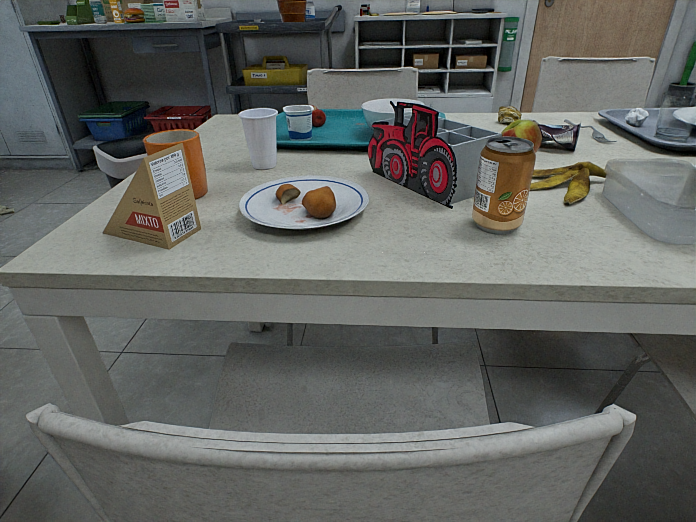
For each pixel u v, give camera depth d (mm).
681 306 483
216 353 1460
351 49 3009
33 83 2798
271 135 785
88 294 538
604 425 241
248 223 623
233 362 791
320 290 505
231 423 691
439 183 653
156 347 1492
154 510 298
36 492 1060
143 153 1495
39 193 2719
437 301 504
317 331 1543
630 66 1512
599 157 830
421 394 735
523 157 520
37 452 1154
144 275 513
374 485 255
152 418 1239
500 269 505
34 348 1502
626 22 2808
